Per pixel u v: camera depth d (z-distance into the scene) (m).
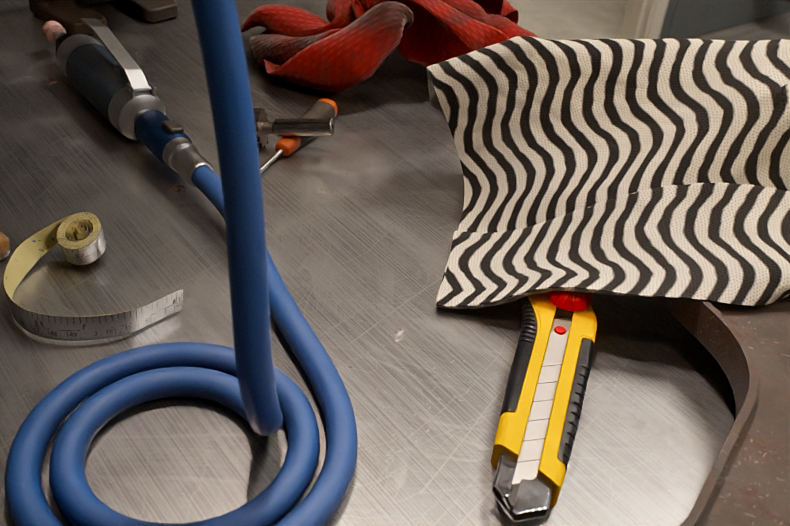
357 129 0.701
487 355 0.504
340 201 0.617
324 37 0.724
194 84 0.737
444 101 0.603
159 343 0.487
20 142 0.641
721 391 0.497
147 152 0.645
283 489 0.398
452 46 0.751
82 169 0.620
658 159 0.544
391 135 0.698
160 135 0.609
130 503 0.403
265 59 0.759
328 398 0.447
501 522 0.413
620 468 0.445
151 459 0.424
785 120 0.518
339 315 0.520
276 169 0.643
